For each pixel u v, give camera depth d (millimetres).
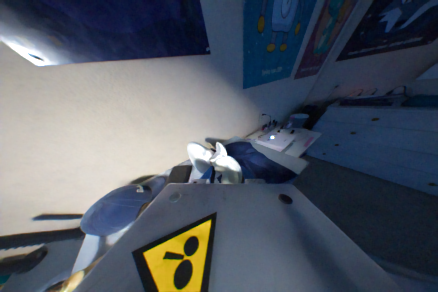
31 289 268
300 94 1012
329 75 946
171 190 56
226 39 331
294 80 766
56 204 331
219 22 294
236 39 349
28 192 274
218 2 267
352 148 892
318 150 1129
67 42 183
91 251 257
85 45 195
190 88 358
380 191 826
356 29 714
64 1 162
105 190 403
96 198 401
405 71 690
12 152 220
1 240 234
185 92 356
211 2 260
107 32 200
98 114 262
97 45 202
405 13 584
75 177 317
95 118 264
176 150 495
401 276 180
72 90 217
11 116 195
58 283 285
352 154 922
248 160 424
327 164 1135
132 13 203
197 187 57
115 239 272
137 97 288
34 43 168
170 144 453
